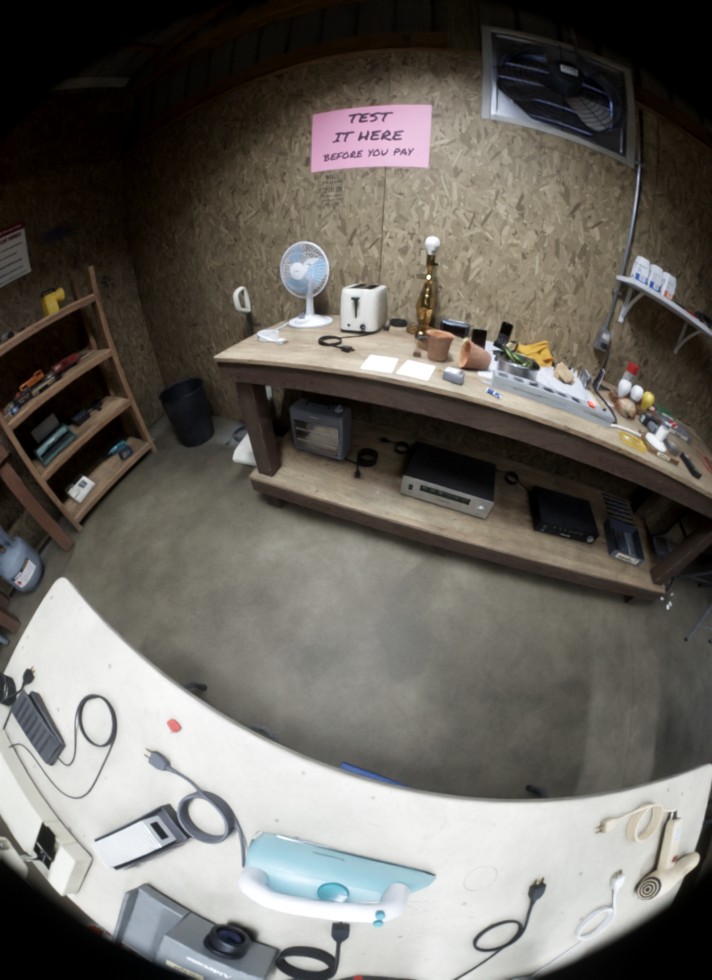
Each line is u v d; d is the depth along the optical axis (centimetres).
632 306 76.2
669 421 84.9
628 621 109.5
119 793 19.1
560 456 147.1
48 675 29.4
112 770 21.9
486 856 17.7
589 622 113.0
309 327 115.9
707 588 111.6
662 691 75.9
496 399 75.1
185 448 196.9
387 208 89.5
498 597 126.7
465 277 103.4
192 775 26.5
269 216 102.2
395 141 62.4
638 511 129.0
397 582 132.7
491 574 135.5
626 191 39.6
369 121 55.7
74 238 75.6
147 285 146.4
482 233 85.7
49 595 42.1
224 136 62.9
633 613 112.2
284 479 141.6
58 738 20.4
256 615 117.9
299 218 101.2
